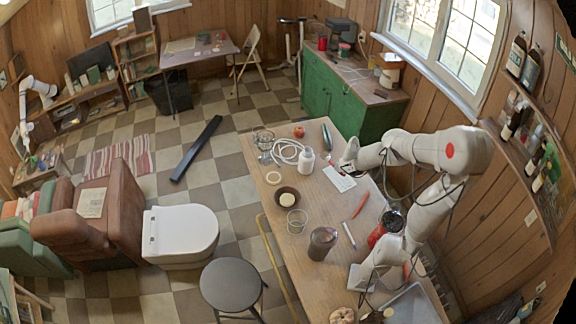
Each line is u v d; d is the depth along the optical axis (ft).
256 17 10.492
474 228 4.454
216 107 10.219
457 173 1.200
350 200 3.839
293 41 12.011
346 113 6.918
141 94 10.463
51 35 6.613
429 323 2.378
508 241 3.264
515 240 3.033
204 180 7.828
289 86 11.250
